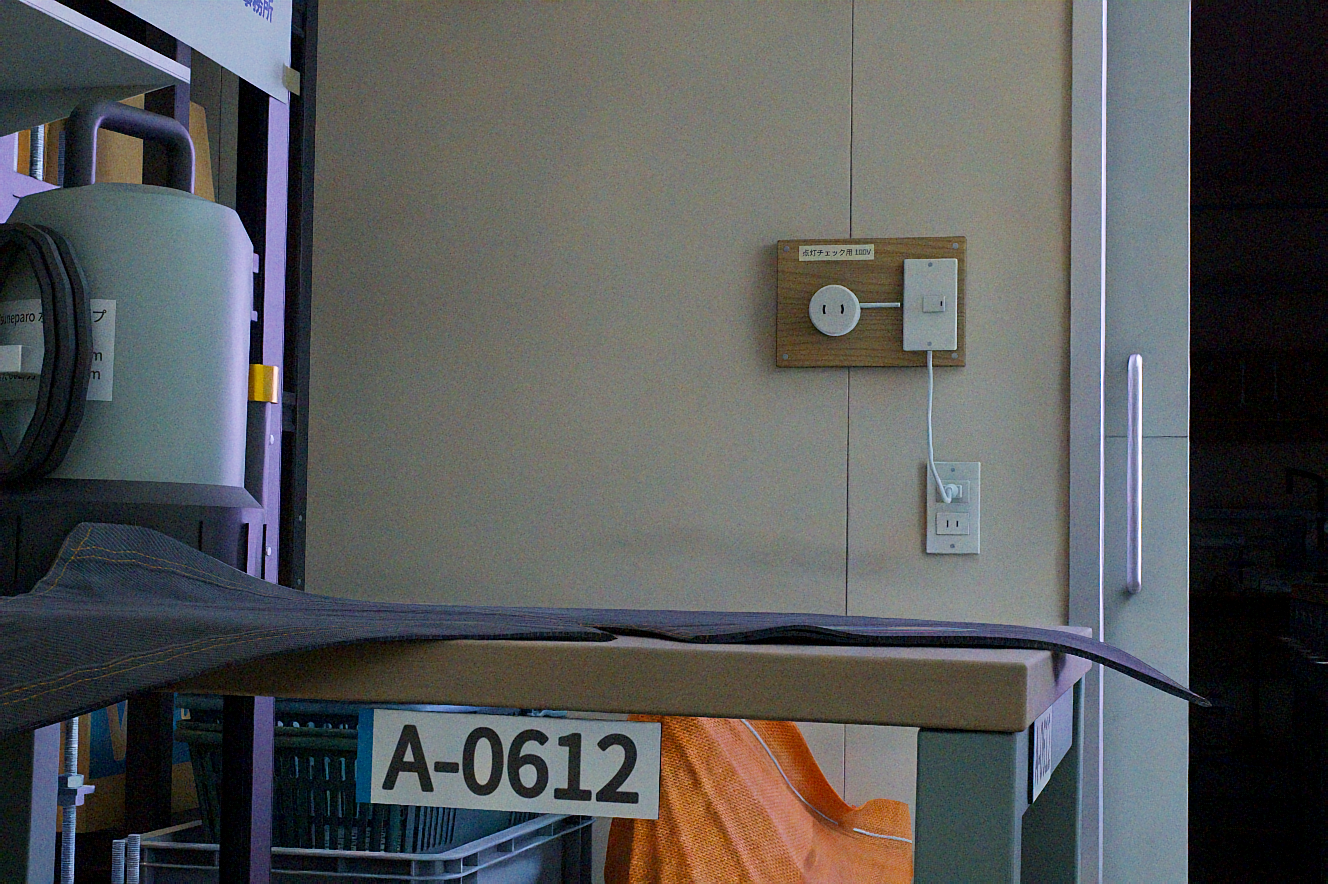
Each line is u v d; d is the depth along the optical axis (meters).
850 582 2.939
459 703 0.704
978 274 2.922
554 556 3.034
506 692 0.701
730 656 0.685
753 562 2.970
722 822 2.607
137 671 0.693
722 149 3.011
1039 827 1.065
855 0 2.980
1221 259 9.370
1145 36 2.999
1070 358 2.881
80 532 0.967
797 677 0.680
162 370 0.997
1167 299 2.974
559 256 3.055
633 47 3.047
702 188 3.014
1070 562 2.866
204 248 1.012
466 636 0.707
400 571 3.084
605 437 3.026
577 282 3.047
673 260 3.018
